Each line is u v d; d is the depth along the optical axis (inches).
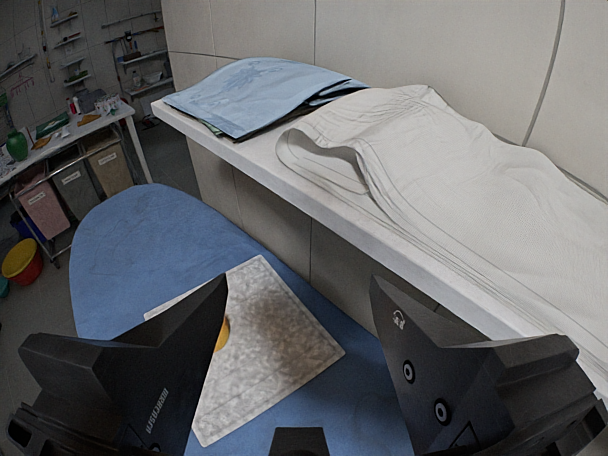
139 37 109.03
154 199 26.25
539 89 7.84
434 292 5.61
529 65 7.64
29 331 47.88
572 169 8.24
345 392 14.26
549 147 8.63
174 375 2.97
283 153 8.08
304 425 12.97
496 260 5.37
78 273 19.28
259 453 11.83
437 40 9.75
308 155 8.31
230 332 16.60
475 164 7.35
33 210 52.03
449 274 5.37
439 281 5.36
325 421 13.12
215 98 11.36
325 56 14.25
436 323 3.25
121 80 115.33
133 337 2.77
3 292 51.24
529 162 7.56
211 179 35.99
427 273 5.51
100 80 107.15
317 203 7.06
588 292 4.58
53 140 50.66
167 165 98.79
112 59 105.72
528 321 4.48
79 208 62.69
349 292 25.14
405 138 7.03
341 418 13.23
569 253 5.43
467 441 2.06
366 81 13.41
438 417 2.63
